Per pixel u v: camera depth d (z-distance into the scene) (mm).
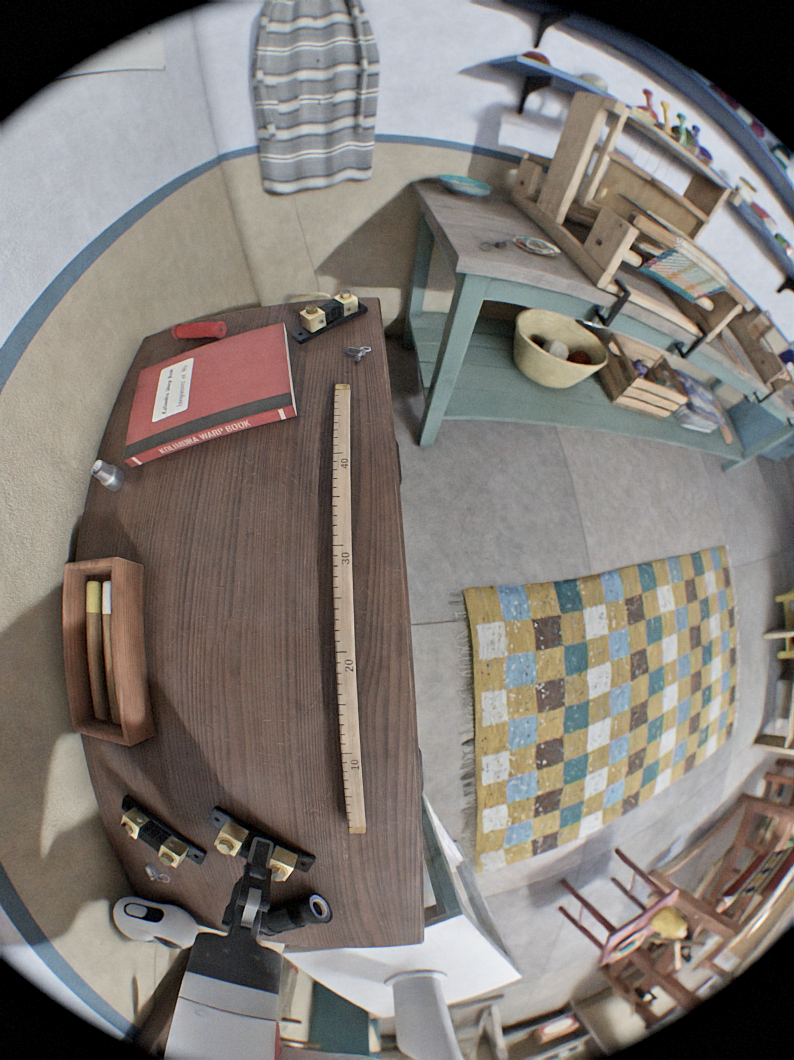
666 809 769
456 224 457
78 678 230
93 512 315
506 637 997
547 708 933
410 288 1003
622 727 905
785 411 524
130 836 204
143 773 238
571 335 970
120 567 259
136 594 281
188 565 305
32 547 228
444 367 753
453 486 1135
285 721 271
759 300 481
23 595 207
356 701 265
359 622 299
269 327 370
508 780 862
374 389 369
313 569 310
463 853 780
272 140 346
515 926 623
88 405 312
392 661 291
